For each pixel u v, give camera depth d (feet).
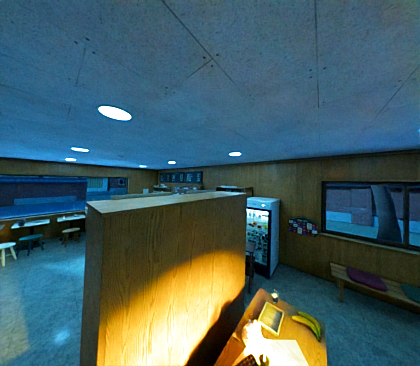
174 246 2.344
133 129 3.872
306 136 4.193
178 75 1.853
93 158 9.460
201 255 2.882
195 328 2.768
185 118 3.129
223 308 3.570
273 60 1.599
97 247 1.741
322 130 3.693
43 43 1.447
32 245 9.548
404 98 2.259
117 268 1.687
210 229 3.108
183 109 2.735
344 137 4.221
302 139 4.489
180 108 2.699
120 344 1.723
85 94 2.307
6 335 4.368
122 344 1.740
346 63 1.621
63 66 1.739
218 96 2.296
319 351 2.647
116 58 1.610
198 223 2.799
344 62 1.608
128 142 5.233
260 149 5.970
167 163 11.500
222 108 2.671
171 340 2.320
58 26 1.282
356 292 6.353
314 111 2.720
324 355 2.587
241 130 3.799
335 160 7.075
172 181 16.428
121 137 4.627
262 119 3.109
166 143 5.277
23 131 4.206
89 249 2.072
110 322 1.637
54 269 7.574
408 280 5.511
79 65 1.719
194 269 2.726
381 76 1.807
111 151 6.977
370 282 5.515
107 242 1.605
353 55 1.518
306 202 7.809
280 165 8.776
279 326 3.026
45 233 11.270
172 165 12.961
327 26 1.242
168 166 13.957
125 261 1.756
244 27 1.262
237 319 4.192
